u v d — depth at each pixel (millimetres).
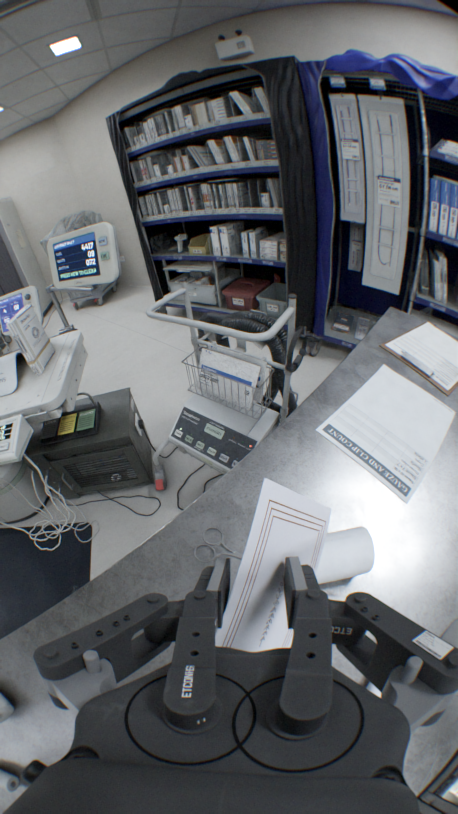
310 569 116
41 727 204
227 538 371
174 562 363
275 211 1356
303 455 432
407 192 771
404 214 877
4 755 157
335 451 421
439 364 482
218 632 107
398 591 247
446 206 637
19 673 265
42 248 3541
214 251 1895
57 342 1132
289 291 1670
